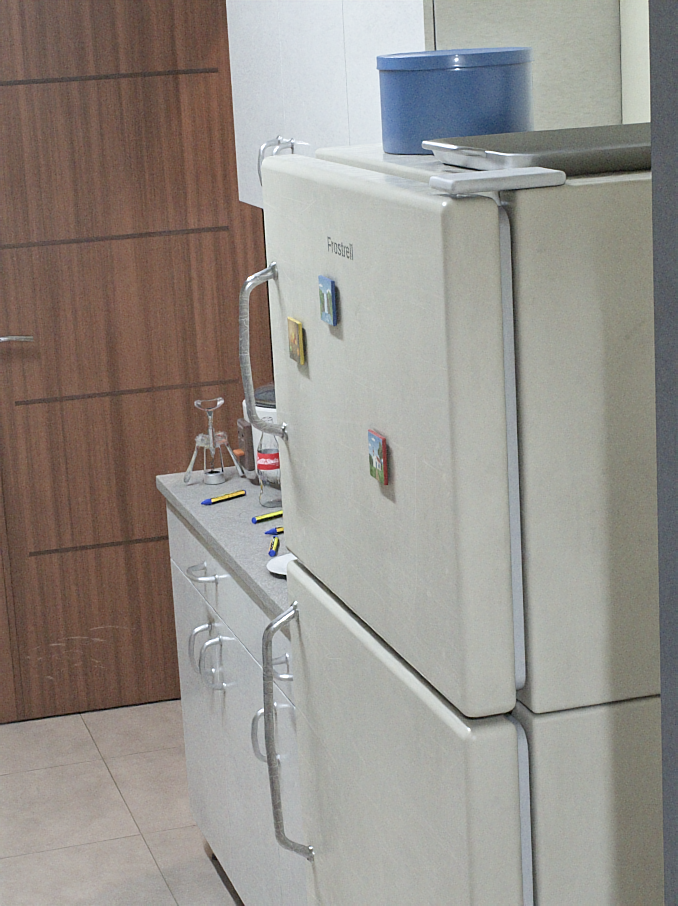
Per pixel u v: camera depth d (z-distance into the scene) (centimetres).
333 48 328.3
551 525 168.3
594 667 172.4
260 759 338.6
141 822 450.3
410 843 190.2
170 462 513.2
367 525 191.5
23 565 508.9
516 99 199.8
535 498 167.4
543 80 291.3
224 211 503.0
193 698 409.3
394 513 182.5
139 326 503.6
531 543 168.2
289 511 220.7
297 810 331.0
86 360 501.9
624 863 177.4
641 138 196.4
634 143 195.6
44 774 481.9
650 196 164.7
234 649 364.4
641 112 289.7
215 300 507.2
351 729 206.1
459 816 174.5
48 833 447.1
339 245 189.2
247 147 392.4
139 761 486.7
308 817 229.2
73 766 485.9
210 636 384.5
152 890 415.5
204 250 503.8
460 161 182.0
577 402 166.7
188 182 499.1
